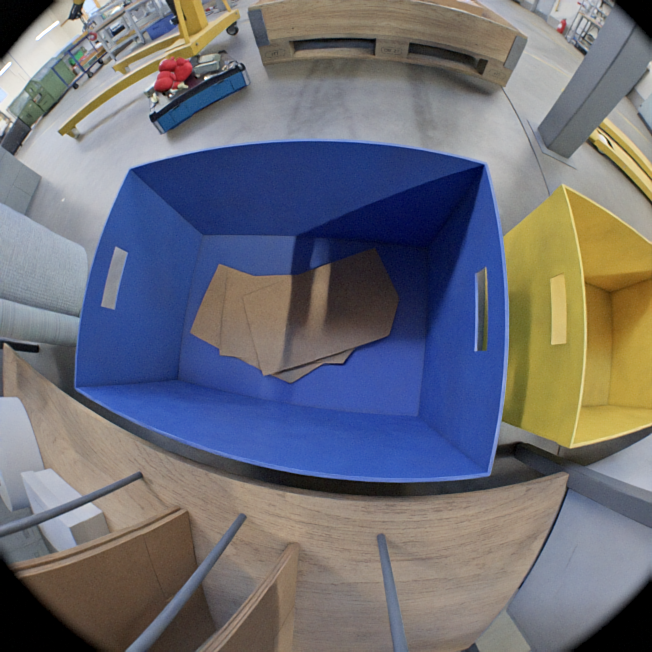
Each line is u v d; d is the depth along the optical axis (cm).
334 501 30.1
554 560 25.3
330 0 46.6
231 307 57.5
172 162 32.2
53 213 75.8
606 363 49.3
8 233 26.9
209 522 29.6
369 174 35.4
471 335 32.2
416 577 25.9
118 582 10.7
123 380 36.8
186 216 51.5
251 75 78.7
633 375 37.9
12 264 29.9
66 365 59.0
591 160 64.3
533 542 24.6
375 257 57.5
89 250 66.7
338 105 70.3
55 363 59.5
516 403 36.1
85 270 63.7
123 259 64.2
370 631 22.3
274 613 17.3
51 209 77.1
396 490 49.2
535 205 60.3
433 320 50.4
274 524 29.5
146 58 109.7
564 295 54.3
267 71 78.5
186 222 53.8
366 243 59.4
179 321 56.2
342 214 48.5
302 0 46.2
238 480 31.4
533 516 26.2
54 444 32.3
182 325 57.6
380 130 67.0
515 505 27.4
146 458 32.0
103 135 83.5
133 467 31.6
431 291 53.6
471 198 33.2
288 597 22.7
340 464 24.8
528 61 82.8
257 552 28.3
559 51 99.3
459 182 33.1
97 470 31.3
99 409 55.6
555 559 25.2
